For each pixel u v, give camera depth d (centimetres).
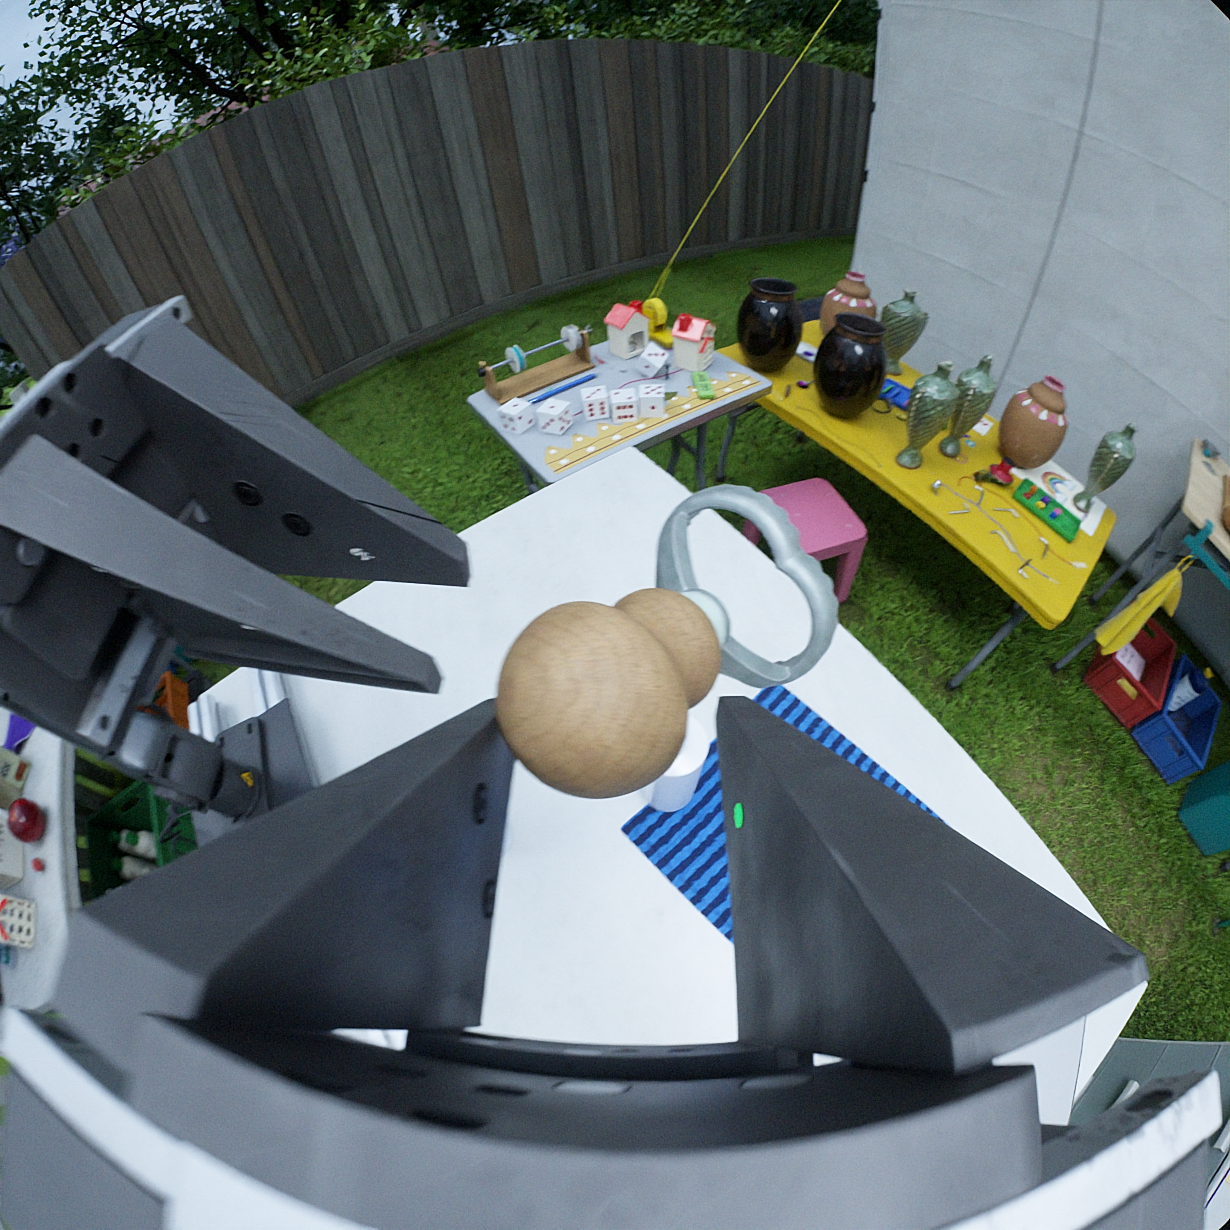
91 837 73.5
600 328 254.2
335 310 219.3
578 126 203.2
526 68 162.9
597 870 44.1
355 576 12.3
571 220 250.6
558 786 9.0
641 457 76.5
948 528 91.1
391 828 5.3
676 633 10.6
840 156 289.1
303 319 211.1
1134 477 105.6
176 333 7.4
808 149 272.8
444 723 9.3
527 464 93.7
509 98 173.5
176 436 8.2
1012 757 106.3
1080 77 41.1
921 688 121.9
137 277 138.8
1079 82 42.6
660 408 95.3
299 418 9.4
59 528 5.1
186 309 8.7
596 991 37.6
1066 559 82.0
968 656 123.4
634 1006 36.5
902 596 138.6
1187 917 63.5
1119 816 88.6
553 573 64.9
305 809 5.1
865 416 112.7
